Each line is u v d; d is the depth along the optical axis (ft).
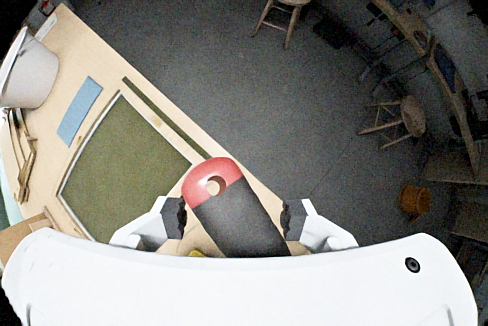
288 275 0.166
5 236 0.443
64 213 1.124
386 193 4.903
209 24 4.127
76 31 1.101
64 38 1.072
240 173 0.300
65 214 1.126
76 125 1.189
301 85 4.478
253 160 4.379
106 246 0.168
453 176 3.601
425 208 4.334
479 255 4.413
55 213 1.174
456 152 3.823
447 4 1.122
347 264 0.175
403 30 2.220
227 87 4.256
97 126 1.217
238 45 4.250
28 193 1.074
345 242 0.238
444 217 5.518
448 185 5.490
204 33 4.124
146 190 1.302
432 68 2.315
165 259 0.171
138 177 1.291
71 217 1.157
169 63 4.048
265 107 4.380
